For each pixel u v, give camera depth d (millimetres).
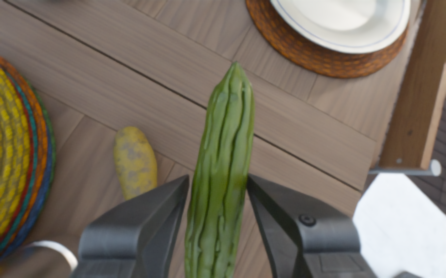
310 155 300
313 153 301
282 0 312
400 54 362
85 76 273
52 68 268
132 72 283
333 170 301
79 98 266
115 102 272
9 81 214
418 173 306
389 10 344
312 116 313
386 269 418
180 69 295
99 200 247
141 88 281
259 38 325
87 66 276
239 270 256
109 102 271
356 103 329
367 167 310
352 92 332
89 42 282
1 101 206
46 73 266
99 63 279
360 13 347
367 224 430
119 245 67
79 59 276
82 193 246
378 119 330
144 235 73
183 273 246
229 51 312
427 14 414
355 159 310
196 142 278
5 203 190
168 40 300
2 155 199
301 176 292
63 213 239
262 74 313
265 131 296
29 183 207
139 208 85
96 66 277
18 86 230
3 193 192
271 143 297
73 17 285
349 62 332
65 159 250
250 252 262
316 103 318
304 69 326
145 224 73
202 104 290
